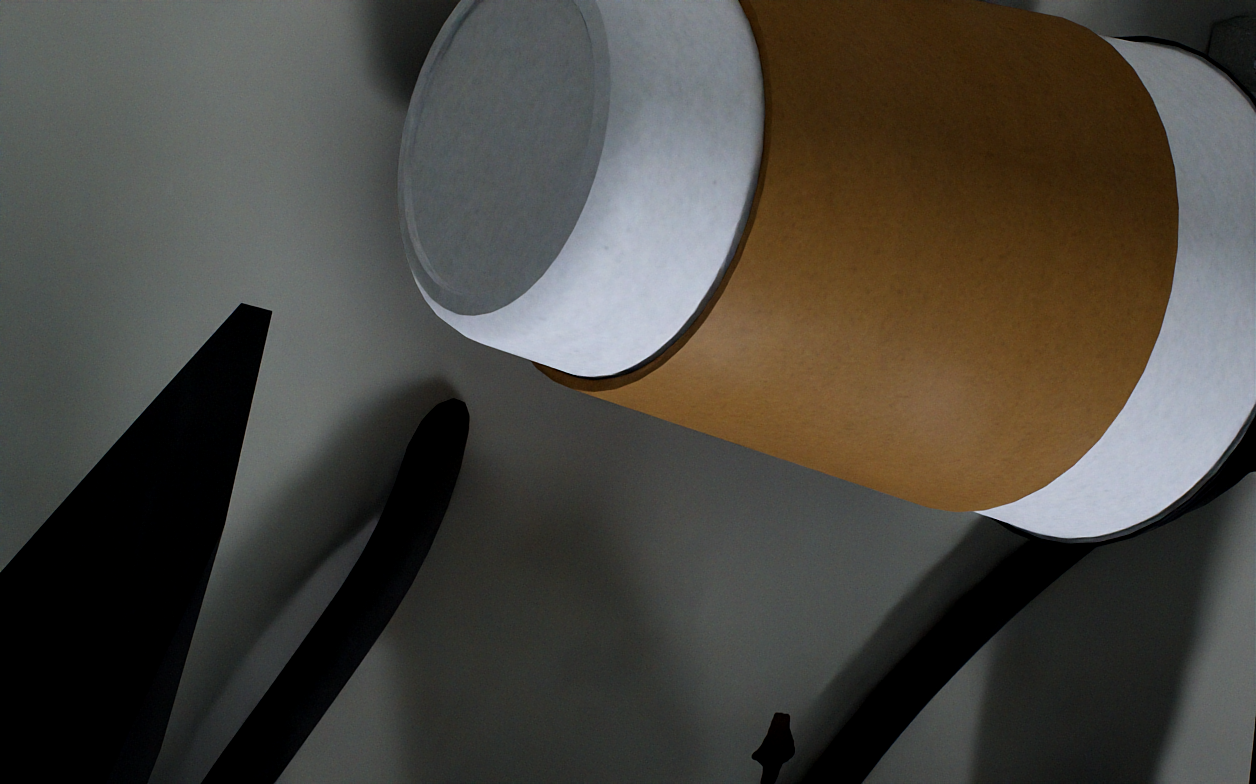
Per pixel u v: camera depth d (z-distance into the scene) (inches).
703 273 9.96
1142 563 15.42
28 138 10.02
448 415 11.63
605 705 12.78
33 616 3.76
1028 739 15.09
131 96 10.27
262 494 11.15
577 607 12.50
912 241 10.25
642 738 13.00
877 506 13.73
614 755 12.90
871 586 13.85
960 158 10.37
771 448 11.10
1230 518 15.93
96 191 10.27
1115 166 10.85
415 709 11.99
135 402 10.62
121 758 3.70
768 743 13.62
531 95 10.15
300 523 11.32
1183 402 11.29
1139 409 11.21
